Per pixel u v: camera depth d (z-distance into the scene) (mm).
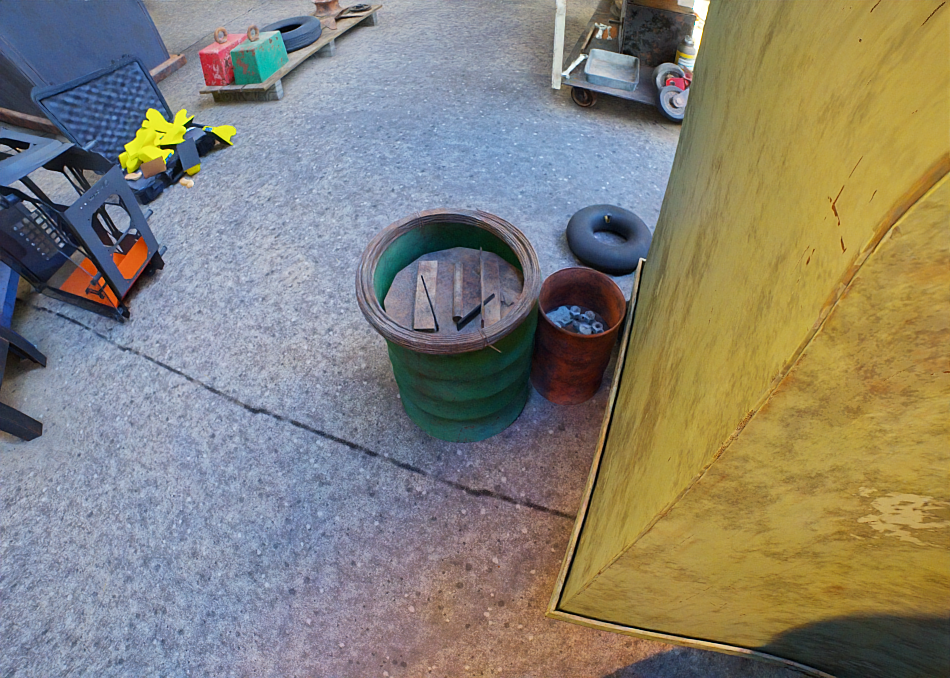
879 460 171
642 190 1450
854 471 183
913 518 196
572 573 644
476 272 898
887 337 125
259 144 1668
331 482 972
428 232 905
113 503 923
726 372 230
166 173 1516
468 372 816
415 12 2456
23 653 761
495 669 767
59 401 1074
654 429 395
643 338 673
